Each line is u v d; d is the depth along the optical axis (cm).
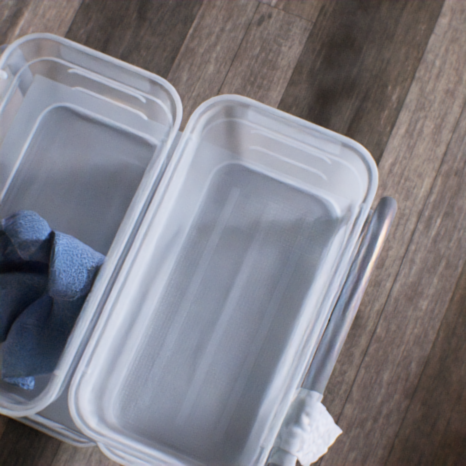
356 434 179.9
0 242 116.7
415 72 193.0
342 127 190.9
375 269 185.7
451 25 194.9
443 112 191.5
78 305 115.7
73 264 112.6
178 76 192.8
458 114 191.4
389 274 185.5
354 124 191.0
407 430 180.1
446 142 190.4
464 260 186.0
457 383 181.7
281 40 194.3
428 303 184.5
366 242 109.8
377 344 183.0
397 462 179.0
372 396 181.2
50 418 118.0
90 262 113.5
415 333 183.4
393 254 186.2
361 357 182.6
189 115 191.3
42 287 117.7
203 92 192.2
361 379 181.8
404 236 186.9
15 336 115.3
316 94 192.1
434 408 180.8
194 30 194.6
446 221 187.4
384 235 110.1
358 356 182.6
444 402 181.0
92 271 113.2
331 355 107.2
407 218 187.5
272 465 105.9
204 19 195.1
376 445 179.6
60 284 112.7
